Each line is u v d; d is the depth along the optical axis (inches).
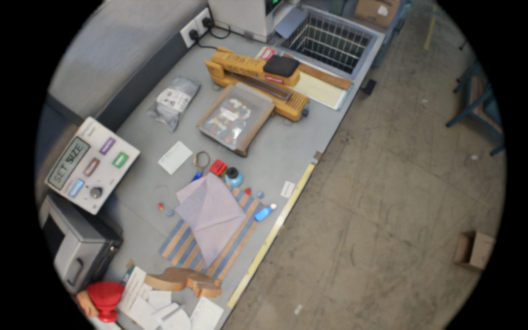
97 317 19.11
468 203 56.62
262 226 24.61
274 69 22.39
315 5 41.85
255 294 51.82
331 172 61.53
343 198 58.94
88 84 23.48
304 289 51.79
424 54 76.01
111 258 23.32
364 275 52.19
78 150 20.10
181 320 21.37
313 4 41.99
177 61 33.29
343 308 49.84
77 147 20.02
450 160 61.29
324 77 30.99
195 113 30.02
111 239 22.12
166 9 27.51
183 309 21.88
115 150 22.17
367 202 58.31
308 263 53.82
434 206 56.99
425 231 54.90
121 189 26.70
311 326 48.80
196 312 21.69
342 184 60.25
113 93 27.49
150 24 26.76
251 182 26.38
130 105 29.62
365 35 35.02
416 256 52.91
